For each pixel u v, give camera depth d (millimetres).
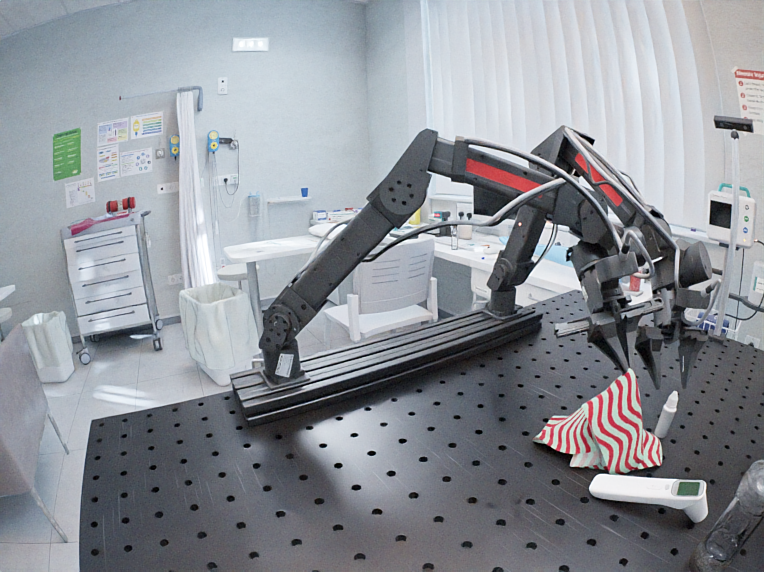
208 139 2818
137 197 2711
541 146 648
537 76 1891
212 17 2546
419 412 599
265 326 569
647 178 1496
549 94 1907
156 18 2276
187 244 2892
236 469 460
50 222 2303
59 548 774
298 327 571
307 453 503
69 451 1346
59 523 894
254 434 540
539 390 633
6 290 1566
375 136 3549
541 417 556
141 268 2531
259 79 2971
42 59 1781
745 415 425
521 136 2174
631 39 1339
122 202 2499
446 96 2648
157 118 2613
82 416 1659
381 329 1834
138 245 2496
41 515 886
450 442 520
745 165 981
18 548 653
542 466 448
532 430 527
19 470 704
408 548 342
